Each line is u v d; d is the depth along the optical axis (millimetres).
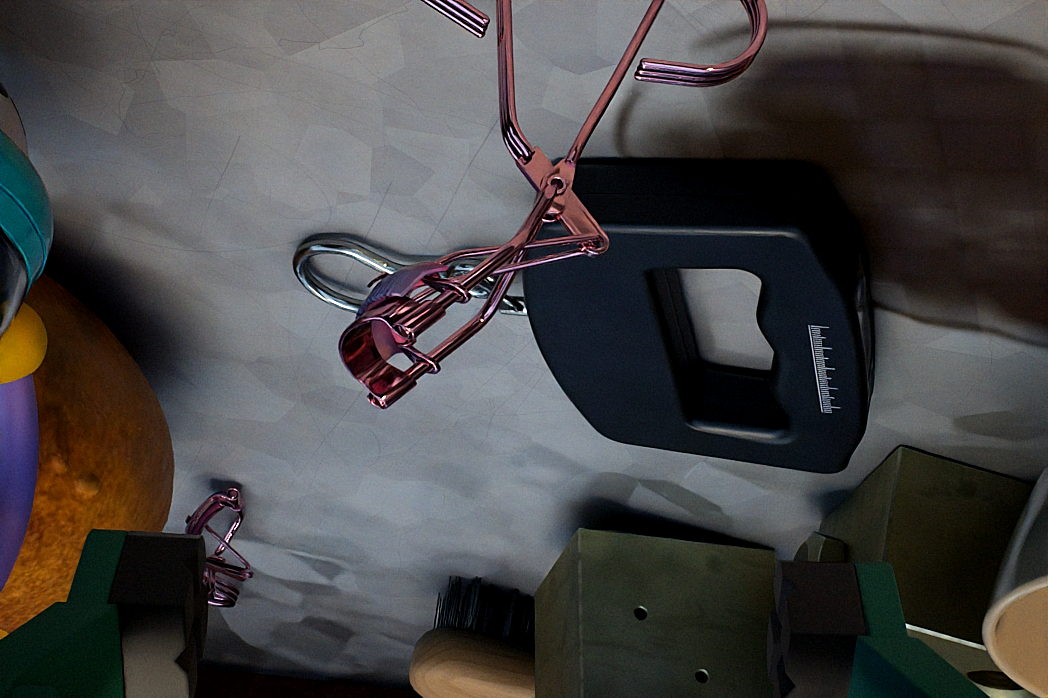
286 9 462
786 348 508
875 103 446
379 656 837
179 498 732
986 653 565
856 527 600
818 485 617
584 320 516
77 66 500
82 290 605
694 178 476
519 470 652
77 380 566
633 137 477
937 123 448
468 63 465
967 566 571
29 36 493
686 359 542
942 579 568
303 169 520
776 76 445
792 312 492
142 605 264
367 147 505
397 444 653
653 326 512
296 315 590
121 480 579
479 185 509
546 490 661
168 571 269
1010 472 584
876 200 478
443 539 715
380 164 510
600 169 485
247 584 795
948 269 497
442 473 666
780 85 447
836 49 432
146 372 645
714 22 434
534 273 501
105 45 490
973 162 457
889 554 568
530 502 672
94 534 275
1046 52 420
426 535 715
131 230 567
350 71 478
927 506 576
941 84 435
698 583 650
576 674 629
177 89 500
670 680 632
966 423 564
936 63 430
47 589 581
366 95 485
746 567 657
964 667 577
